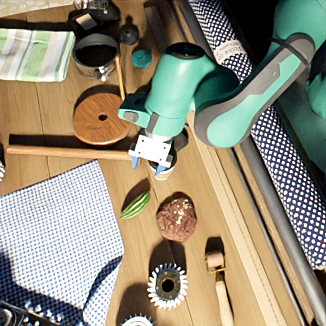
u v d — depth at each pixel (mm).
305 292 818
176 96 717
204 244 884
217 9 1160
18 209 871
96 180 933
